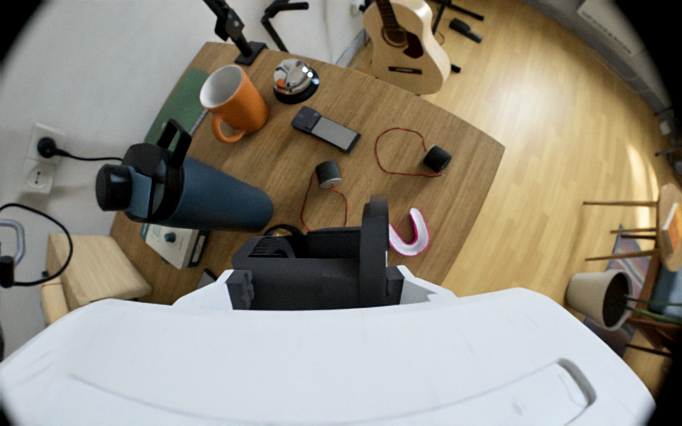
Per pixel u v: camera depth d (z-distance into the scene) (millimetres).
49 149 194
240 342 52
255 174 335
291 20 567
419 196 289
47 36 113
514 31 860
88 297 239
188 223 177
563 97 806
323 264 113
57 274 169
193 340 50
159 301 373
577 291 720
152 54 309
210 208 188
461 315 60
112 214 425
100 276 293
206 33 381
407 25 550
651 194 624
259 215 285
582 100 770
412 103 292
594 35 614
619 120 691
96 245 347
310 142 320
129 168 122
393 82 901
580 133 787
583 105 770
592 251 771
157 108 404
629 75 588
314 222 315
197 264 341
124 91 306
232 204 219
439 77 710
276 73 288
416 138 291
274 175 329
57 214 281
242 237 336
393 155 297
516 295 66
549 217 845
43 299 191
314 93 321
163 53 329
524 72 862
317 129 309
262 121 324
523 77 865
